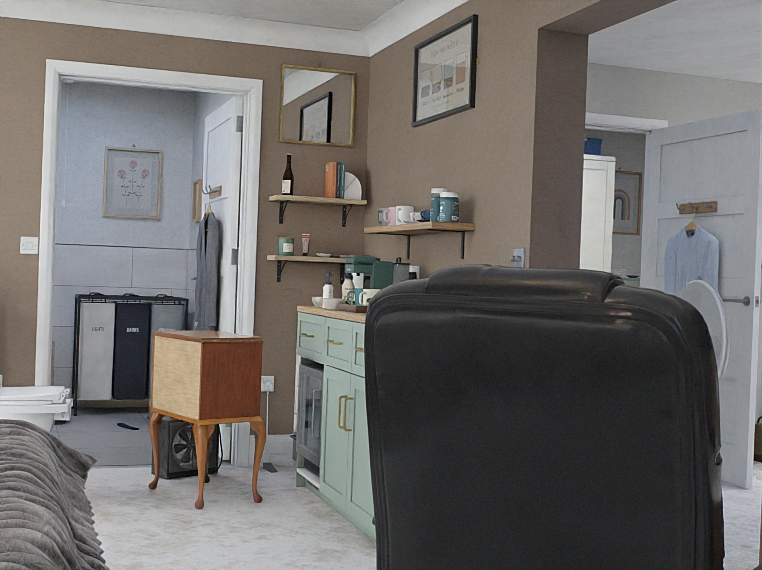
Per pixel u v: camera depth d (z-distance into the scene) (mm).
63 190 7569
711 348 1245
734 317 5624
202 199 6606
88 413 7361
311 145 5703
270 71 5618
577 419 1318
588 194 8376
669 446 1255
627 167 9141
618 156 9108
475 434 1419
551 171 3951
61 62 5241
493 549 1439
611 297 1273
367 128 5808
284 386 5679
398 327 1455
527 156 3967
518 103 4054
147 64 5401
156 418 4900
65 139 7566
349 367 4308
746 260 5532
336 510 4634
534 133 3924
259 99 5582
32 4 5178
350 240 5788
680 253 6003
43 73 5231
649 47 5800
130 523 4278
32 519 1315
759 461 6357
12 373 5211
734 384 5605
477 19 4436
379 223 5127
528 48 3988
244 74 5571
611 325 1266
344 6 5161
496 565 1438
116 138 7686
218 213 6111
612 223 8446
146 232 7772
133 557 3782
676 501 1262
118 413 7419
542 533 1389
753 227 5488
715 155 5823
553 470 1357
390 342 1467
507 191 4120
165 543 3990
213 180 6305
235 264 5706
